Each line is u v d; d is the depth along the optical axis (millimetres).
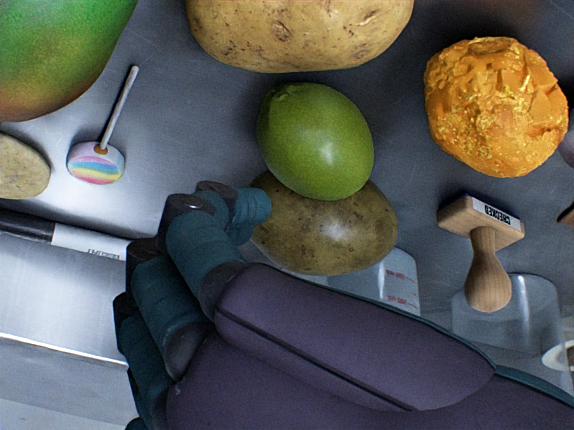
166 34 414
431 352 159
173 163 517
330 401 165
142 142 498
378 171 517
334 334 165
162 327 199
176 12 400
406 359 159
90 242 584
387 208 483
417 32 406
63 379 581
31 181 523
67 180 538
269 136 417
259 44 324
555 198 536
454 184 526
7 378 560
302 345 167
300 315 169
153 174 528
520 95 366
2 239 584
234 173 524
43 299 578
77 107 469
